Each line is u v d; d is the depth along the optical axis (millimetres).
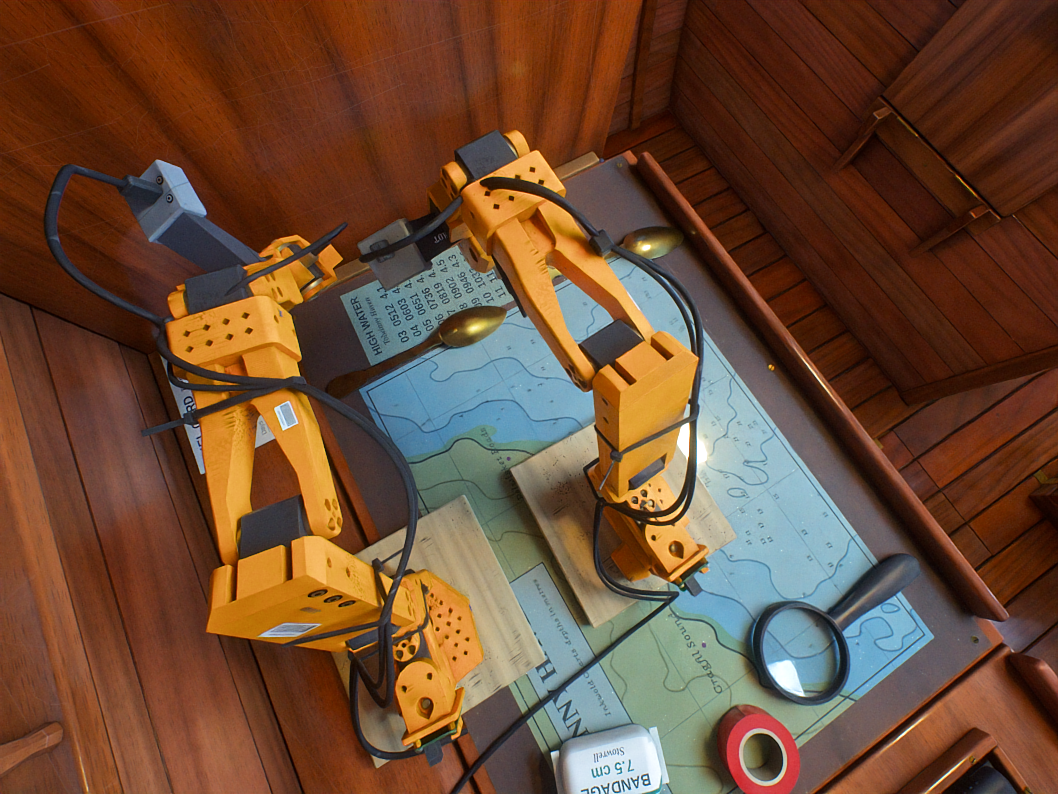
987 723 416
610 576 429
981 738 401
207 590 407
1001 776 383
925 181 1037
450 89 405
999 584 1262
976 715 418
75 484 335
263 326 230
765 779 383
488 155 253
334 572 205
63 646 175
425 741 328
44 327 384
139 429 430
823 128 1234
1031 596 1255
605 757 369
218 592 191
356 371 489
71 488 331
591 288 263
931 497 1330
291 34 305
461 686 400
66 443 346
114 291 408
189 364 218
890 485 454
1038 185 873
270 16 291
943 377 1269
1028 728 416
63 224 336
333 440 475
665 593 410
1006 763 393
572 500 448
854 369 1435
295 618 213
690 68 1534
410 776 394
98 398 401
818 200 1349
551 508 445
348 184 438
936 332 1227
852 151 1154
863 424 1384
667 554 366
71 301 395
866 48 1057
